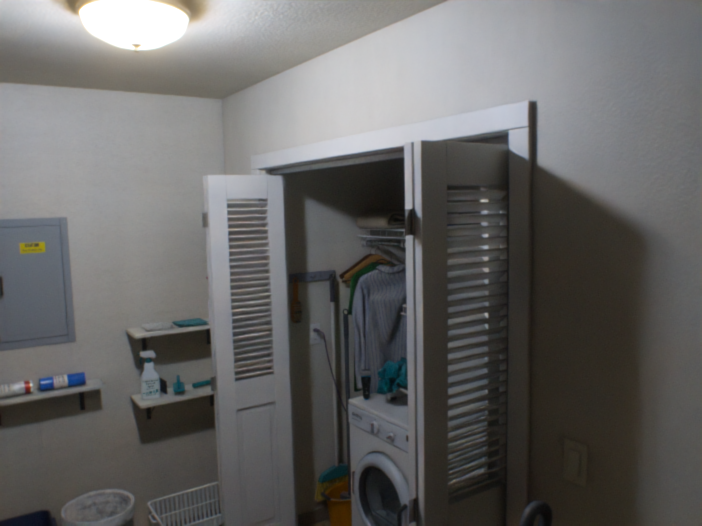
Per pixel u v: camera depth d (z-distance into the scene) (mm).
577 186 1433
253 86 2883
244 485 2867
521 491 1633
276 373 2908
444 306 1523
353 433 2949
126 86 2816
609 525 1425
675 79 1214
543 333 1552
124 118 2945
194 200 3183
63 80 2637
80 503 2881
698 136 1185
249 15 1837
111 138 2917
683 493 1265
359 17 1887
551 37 1458
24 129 2693
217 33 2016
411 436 1564
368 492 2900
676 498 1279
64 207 2817
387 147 2016
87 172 2865
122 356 3023
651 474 1325
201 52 2254
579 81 1403
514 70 1563
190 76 2653
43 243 2766
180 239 3155
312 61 2409
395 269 3244
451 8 1735
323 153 2361
